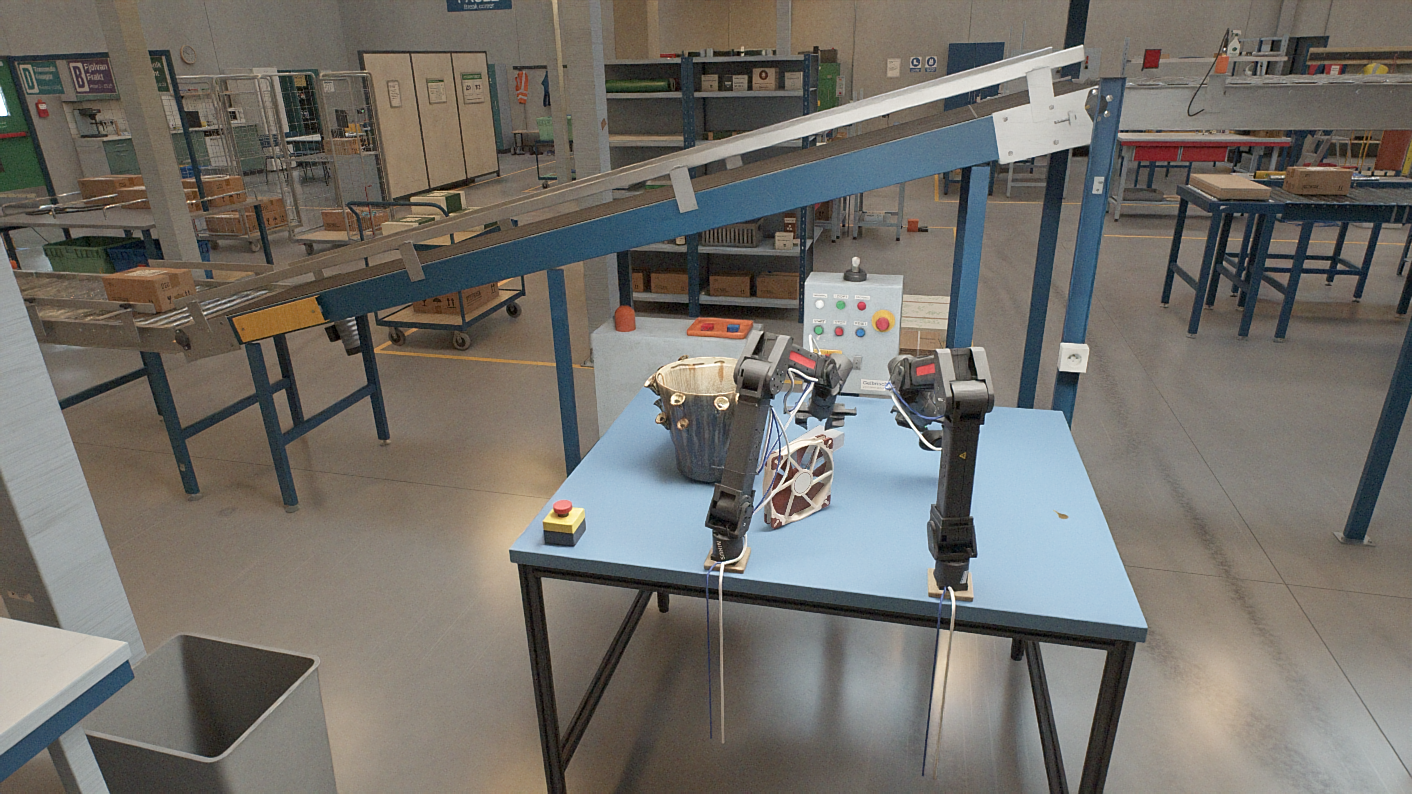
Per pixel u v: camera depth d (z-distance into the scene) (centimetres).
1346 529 314.8
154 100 541.1
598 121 460.0
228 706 197.8
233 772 161.8
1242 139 842.0
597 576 169.5
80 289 406.6
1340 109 206.8
